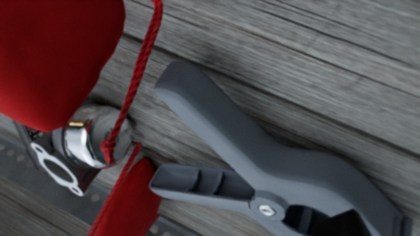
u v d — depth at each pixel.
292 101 0.206
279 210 0.221
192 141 0.281
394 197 0.222
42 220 0.496
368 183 0.210
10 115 0.134
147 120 0.289
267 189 0.217
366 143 0.202
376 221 0.205
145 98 0.269
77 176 0.285
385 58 0.163
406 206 0.222
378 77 0.171
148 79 0.252
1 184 0.523
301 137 0.223
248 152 0.205
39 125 0.134
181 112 0.197
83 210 0.430
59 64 0.139
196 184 0.283
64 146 0.272
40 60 0.136
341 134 0.206
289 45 0.181
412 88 0.167
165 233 0.452
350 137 0.205
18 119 0.134
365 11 0.152
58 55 0.140
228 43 0.198
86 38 0.149
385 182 0.216
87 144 0.261
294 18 0.170
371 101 0.182
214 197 0.252
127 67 0.253
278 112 0.217
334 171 0.202
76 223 0.498
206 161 0.292
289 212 0.270
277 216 0.227
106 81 0.277
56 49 0.140
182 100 0.191
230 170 0.265
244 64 0.203
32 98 0.132
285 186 0.208
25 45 0.136
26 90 0.132
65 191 0.443
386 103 0.179
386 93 0.175
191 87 0.194
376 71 0.169
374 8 0.150
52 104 0.135
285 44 0.182
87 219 0.424
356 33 0.161
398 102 0.175
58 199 0.437
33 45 0.137
